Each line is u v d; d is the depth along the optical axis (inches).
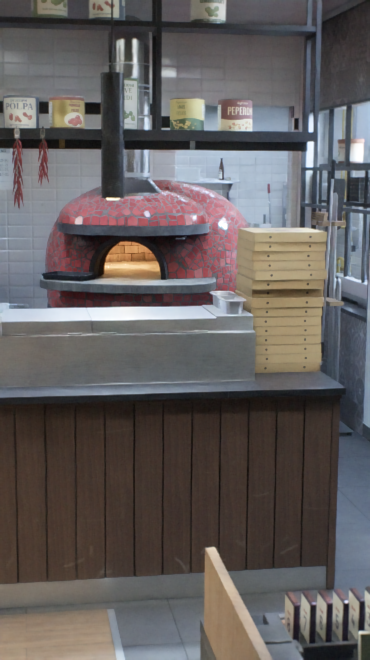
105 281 263.00
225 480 167.95
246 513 169.54
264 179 476.20
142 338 167.30
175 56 323.65
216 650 73.13
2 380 164.69
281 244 174.19
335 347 279.62
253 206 477.41
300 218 333.46
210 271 274.22
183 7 291.10
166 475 166.21
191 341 168.72
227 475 167.87
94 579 167.50
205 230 268.18
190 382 169.66
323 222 270.17
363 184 303.46
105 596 168.28
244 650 63.63
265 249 173.86
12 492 162.53
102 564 166.89
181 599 169.69
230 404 165.99
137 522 166.66
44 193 323.91
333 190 298.92
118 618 162.32
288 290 177.20
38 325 164.60
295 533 171.56
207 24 173.06
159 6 171.23
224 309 172.63
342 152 316.00
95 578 167.08
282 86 330.66
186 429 165.51
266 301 176.32
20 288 327.48
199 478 167.25
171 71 324.20
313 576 173.74
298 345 178.71
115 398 160.52
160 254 266.97
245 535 170.08
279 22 318.93
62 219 265.62
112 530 166.27
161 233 256.08
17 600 165.95
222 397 163.32
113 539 166.55
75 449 163.83
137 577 168.65
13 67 316.24
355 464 249.00
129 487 165.57
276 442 168.51
